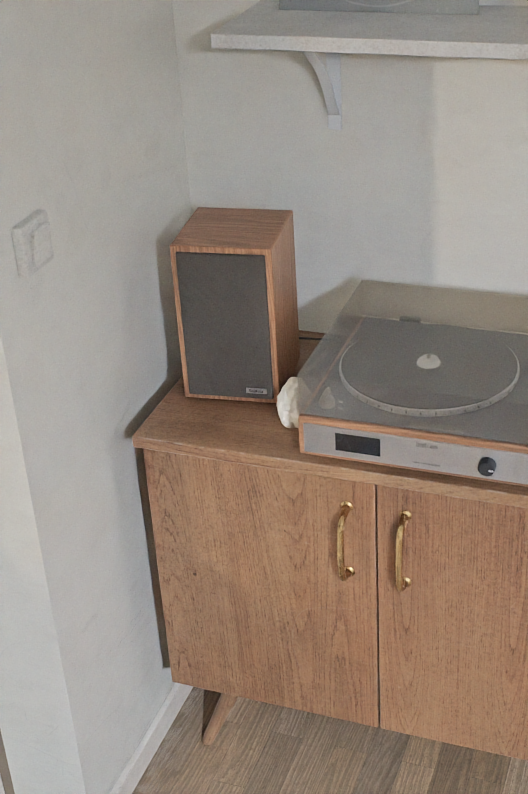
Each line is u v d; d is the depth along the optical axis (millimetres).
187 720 2446
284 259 1992
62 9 1728
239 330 1973
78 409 1926
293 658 2115
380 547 1929
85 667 2067
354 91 2023
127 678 2238
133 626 2234
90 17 1805
